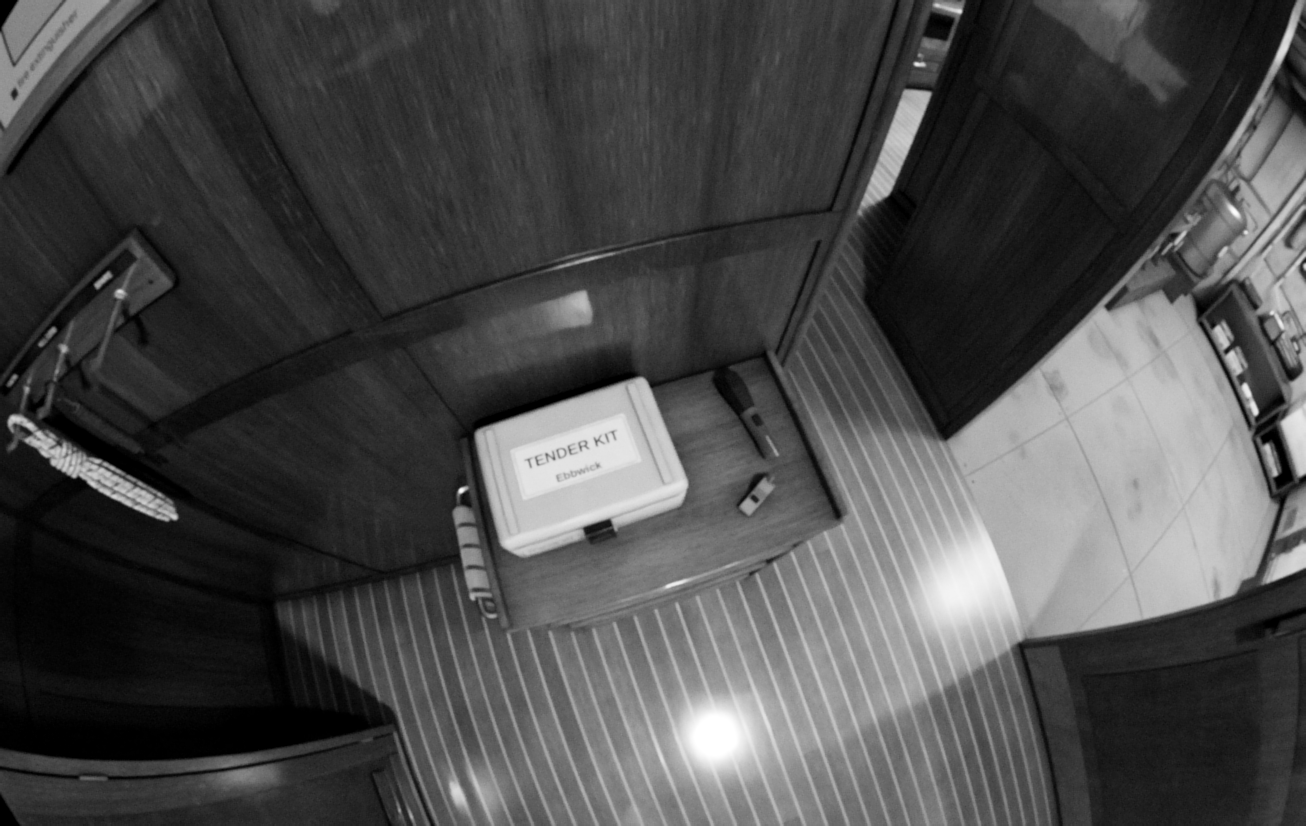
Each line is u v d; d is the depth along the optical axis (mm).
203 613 785
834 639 1156
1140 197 530
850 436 1413
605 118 312
